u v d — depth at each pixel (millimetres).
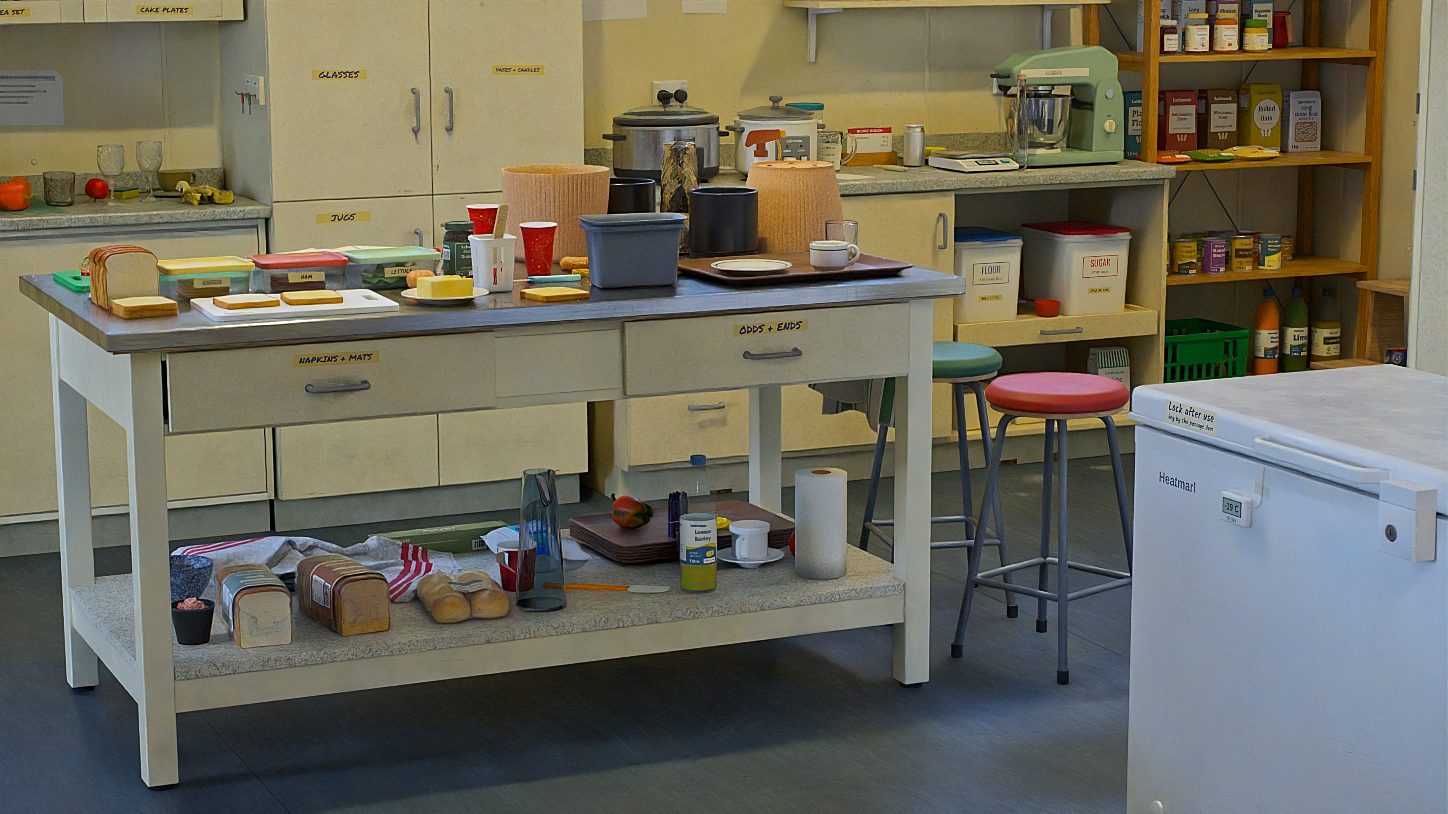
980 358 6279
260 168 7148
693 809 5007
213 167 7505
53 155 7315
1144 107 8319
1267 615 4294
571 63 7350
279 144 7045
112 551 7070
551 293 5301
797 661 6005
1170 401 4492
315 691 5220
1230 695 4406
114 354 4901
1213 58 8371
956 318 8060
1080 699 5707
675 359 5399
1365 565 4054
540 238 5614
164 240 7000
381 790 5121
